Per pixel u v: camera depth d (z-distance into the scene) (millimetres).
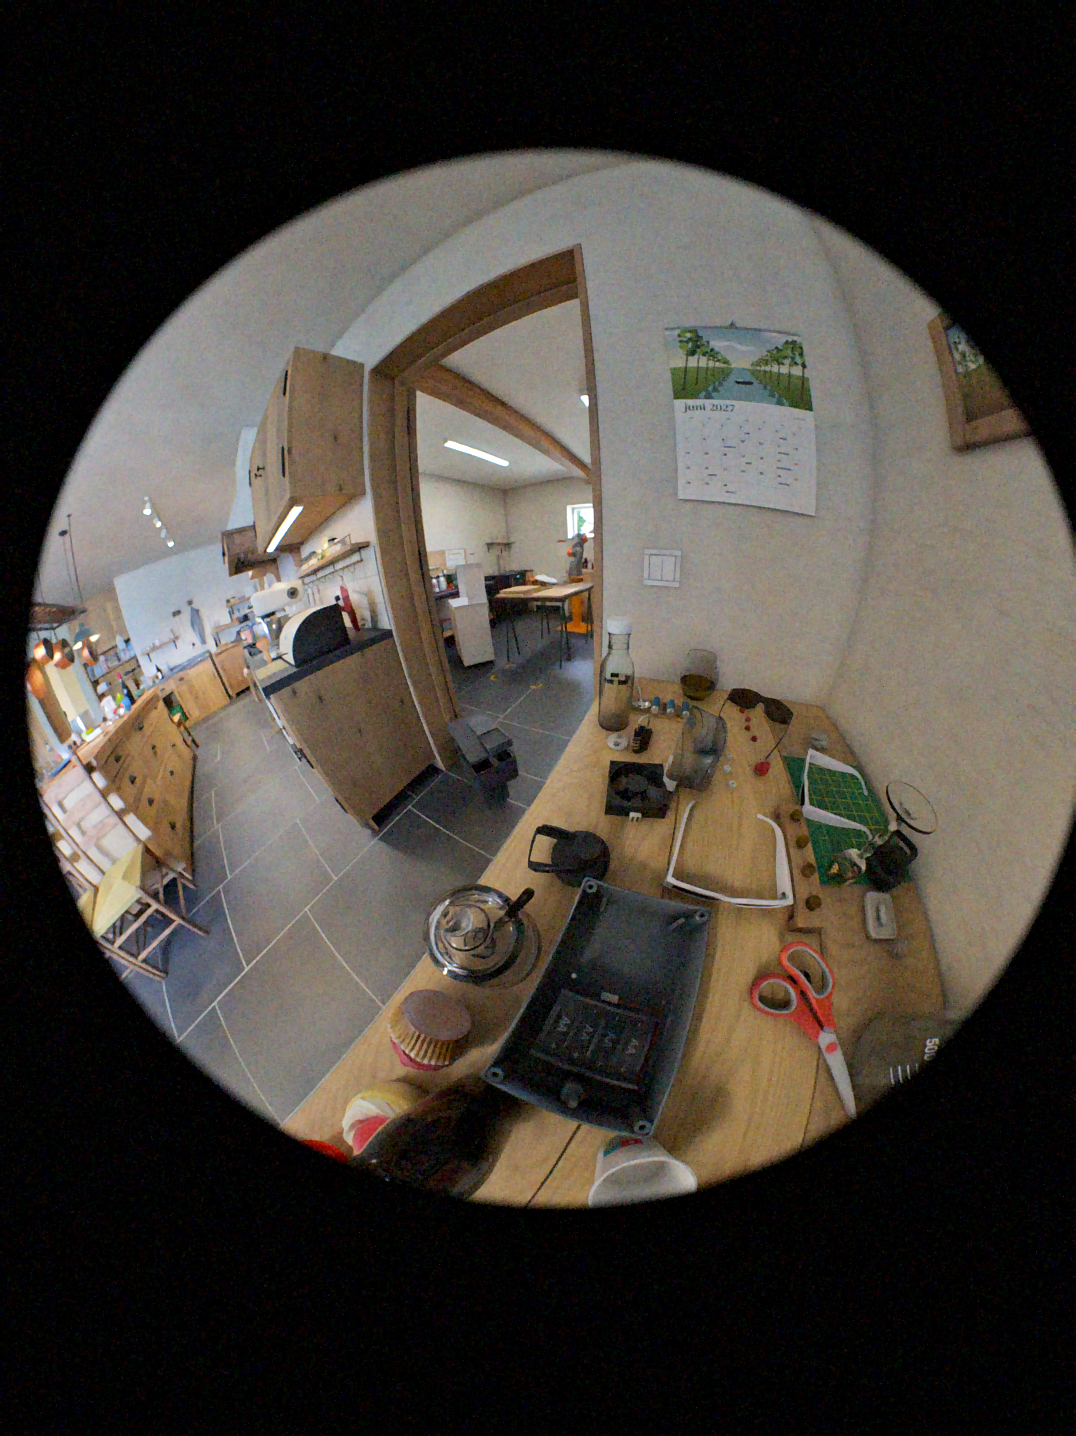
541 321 633
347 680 876
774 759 352
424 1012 82
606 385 359
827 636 407
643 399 352
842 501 276
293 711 669
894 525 197
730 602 488
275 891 576
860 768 280
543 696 2212
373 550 869
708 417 319
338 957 450
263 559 1399
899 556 203
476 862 943
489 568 4653
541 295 289
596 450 446
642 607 581
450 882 847
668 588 536
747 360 211
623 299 210
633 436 405
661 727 466
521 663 2875
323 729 788
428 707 1275
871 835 169
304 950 414
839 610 371
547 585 3136
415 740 1259
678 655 594
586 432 2156
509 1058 69
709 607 514
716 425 322
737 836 250
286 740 1615
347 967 430
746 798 298
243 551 860
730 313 155
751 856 222
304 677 702
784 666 484
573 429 2084
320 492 593
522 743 1677
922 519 131
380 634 993
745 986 102
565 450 2591
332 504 776
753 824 259
